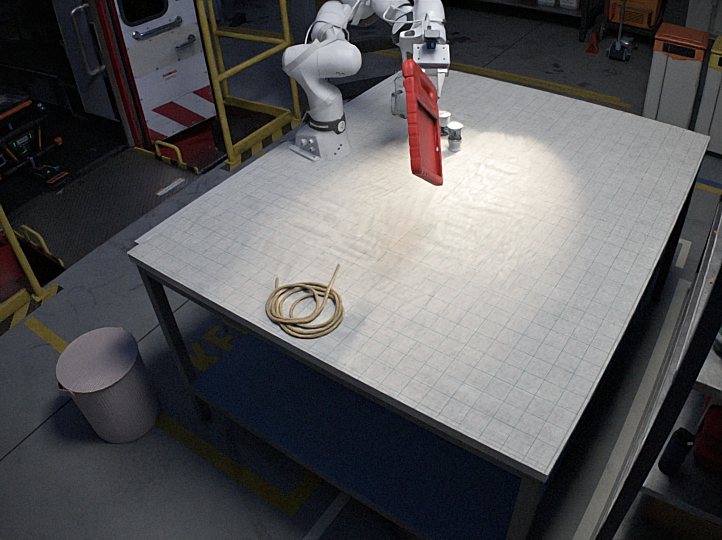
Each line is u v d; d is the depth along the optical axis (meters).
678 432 1.316
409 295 1.512
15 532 1.878
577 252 1.596
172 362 2.485
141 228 3.263
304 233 1.740
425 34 1.556
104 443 2.177
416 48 1.616
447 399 1.258
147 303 2.781
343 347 1.392
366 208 1.816
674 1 4.917
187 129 4.219
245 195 1.920
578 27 5.413
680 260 2.759
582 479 1.940
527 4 5.275
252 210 1.851
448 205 1.801
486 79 2.511
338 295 1.511
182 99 4.040
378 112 2.316
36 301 2.842
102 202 3.511
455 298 1.492
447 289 1.519
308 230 1.750
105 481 2.046
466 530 1.610
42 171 3.784
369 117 2.287
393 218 1.768
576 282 1.505
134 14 3.600
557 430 1.174
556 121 2.184
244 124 4.462
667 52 3.303
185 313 2.712
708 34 3.317
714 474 1.354
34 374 2.465
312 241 1.709
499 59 4.811
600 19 4.915
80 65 3.846
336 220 1.779
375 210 1.805
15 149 3.752
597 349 1.329
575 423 1.183
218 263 1.661
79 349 2.102
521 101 2.328
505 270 1.560
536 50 4.949
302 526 1.891
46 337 2.640
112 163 3.884
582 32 5.022
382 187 1.900
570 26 5.438
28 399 2.356
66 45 3.810
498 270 1.562
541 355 1.330
